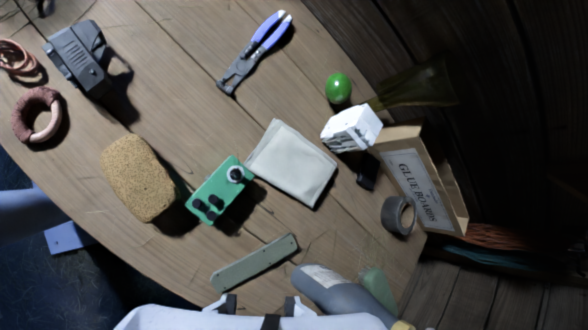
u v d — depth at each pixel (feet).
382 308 0.710
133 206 0.668
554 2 0.479
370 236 1.452
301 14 1.290
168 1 0.864
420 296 2.968
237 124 1.031
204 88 0.956
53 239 2.100
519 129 1.016
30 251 1.894
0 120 0.468
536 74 0.783
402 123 1.325
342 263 1.305
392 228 1.438
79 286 2.236
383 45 1.250
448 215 1.408
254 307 0.989
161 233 0.814
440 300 2.678
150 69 0.828
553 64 0.648
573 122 0.723
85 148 0.675
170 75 0.875
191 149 0.912
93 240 2.434
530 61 0.766
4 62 0.454
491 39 0.802
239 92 1.044
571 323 1.157
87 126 0.682
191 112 0.920
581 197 0.716
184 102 0.906
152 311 0.390
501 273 2.251
